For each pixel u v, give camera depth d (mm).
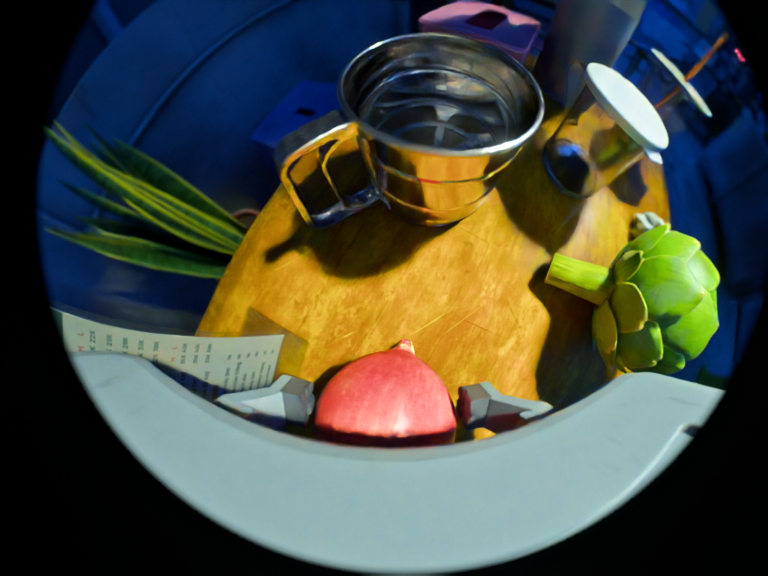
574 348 105
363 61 103
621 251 104
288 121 445
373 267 141
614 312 73
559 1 125
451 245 145
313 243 148
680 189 666
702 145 876
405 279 137
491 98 129
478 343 117
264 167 630
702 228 530
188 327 424
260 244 149
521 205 154
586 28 115
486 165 83
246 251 146
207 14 217
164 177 233
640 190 154
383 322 125
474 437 85
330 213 149
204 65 288
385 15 781
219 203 497
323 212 146
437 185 93
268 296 132
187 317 422
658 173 162
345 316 127
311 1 441
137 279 242
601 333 77
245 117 478
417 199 113
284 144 78
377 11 721
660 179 159
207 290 509
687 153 801
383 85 131
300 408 53
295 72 564
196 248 338
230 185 519
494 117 136
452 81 139
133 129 184
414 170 88
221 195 497
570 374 97
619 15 80
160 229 231
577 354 103
